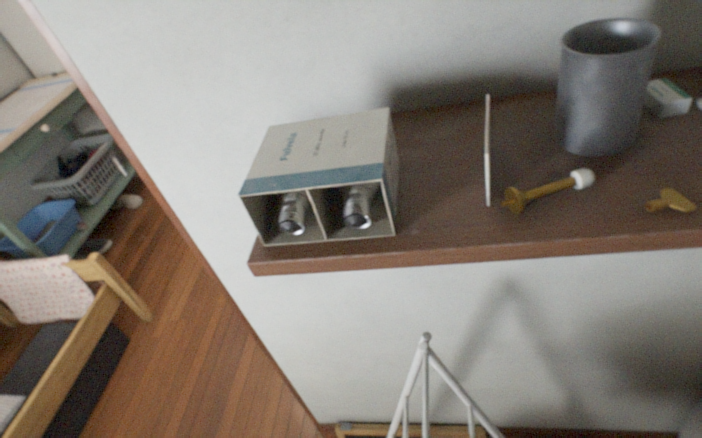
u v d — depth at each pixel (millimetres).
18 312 2180
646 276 722
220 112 600
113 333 2009
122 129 641
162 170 687
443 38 497
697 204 349
